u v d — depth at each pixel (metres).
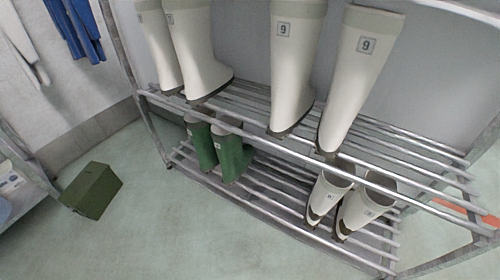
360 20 0.275
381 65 0.323
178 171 1.190
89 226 0.868
